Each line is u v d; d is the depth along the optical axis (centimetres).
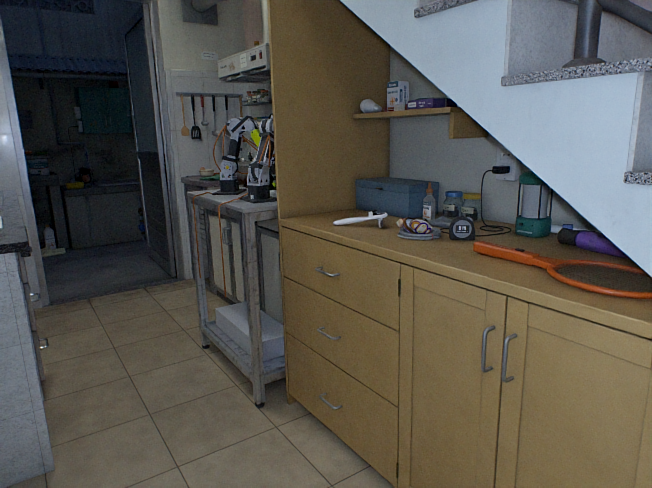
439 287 120.2
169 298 345.4
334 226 168.4
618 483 89.5
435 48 110.9
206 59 367.4
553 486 101.5
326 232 160.0
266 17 295.2
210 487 159.2
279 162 182.6
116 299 346.2
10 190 306.8
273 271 260.3
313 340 179.6
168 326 294.7
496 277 106.4
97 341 275.6
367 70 198.0
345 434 170.2
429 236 144.8
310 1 177.9
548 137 91.2
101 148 558.6
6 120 302.8
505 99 97.6
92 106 519.1
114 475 166.0
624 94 79.0
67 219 504.6
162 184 376.3
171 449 179.0
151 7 343.9
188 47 358.4
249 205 192.8
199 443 182.1
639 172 78.0
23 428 161.3
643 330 80.9
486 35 99.1
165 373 236.4
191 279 389.5
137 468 169.2
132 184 532.9
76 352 262.2
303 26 178.1
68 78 486.3
